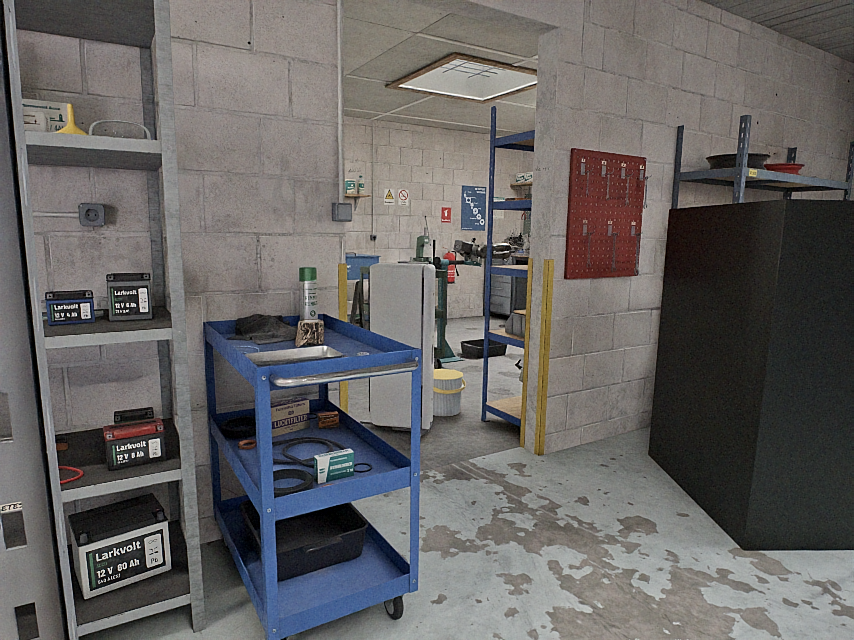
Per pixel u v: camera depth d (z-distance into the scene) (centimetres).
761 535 204.4
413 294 304.8
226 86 186.4
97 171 170.9
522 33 362.6
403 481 154.5
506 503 240.7
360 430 189.0
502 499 244.3
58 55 161.1
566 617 168.9
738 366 211.4
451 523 223.6
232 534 188.8
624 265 301.6
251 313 202.5
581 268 284.6
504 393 405.9
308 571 167.6
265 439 131.3
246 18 186.4
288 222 204.5
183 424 149.7
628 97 287.4
